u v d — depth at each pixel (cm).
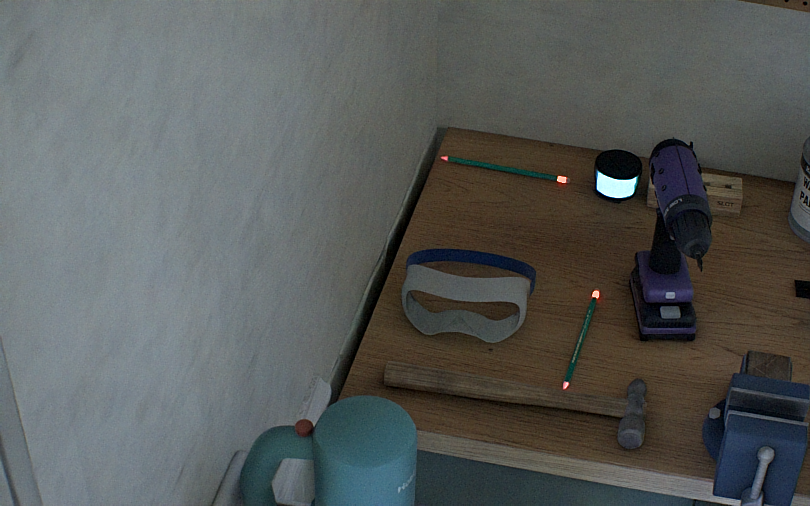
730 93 195.0
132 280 102.0
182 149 107.7
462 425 163.9
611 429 163.6
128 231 99.6
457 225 192.3
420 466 172.3
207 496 128.6
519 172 200.9
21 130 80.4
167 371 112.6
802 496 155.8
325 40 142.9
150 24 96.9
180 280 112.3
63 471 94.5
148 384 108.7
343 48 150.5
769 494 149.6
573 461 161.0
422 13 188.3
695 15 188.9
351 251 170.5
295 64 133.9
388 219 188.9
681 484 159.1
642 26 192.0
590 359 172.6
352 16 151.9
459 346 174.1
